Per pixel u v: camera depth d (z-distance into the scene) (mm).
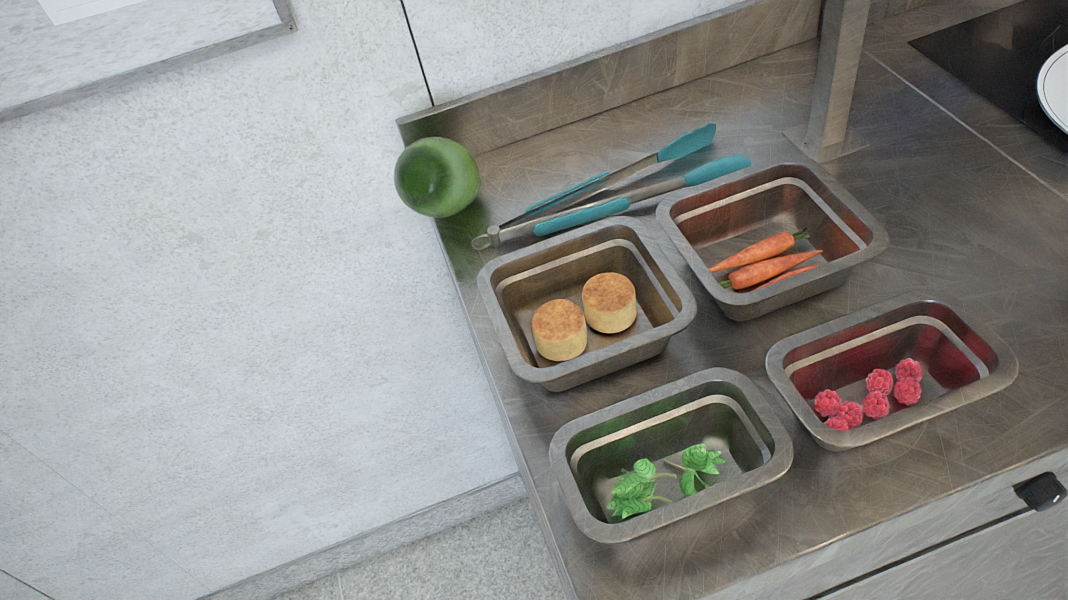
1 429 1048
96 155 828
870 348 649
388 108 901
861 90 930
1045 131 828
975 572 874
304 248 1002
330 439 1297
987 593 971
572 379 688
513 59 911
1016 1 997
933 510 603
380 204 993
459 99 917
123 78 766
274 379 1153
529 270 757
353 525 1507
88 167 834
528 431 687
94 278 932
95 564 1323
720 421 638
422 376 1261
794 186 783
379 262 1061
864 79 943
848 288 735
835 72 794
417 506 1537
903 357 668
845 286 737
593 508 588
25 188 828
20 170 813
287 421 1229
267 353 1111
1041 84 848
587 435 609
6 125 777
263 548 1459
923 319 646
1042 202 767
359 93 876
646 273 734
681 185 847
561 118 973
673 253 803
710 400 628
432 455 1430
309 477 1351
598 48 938
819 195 757
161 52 764
